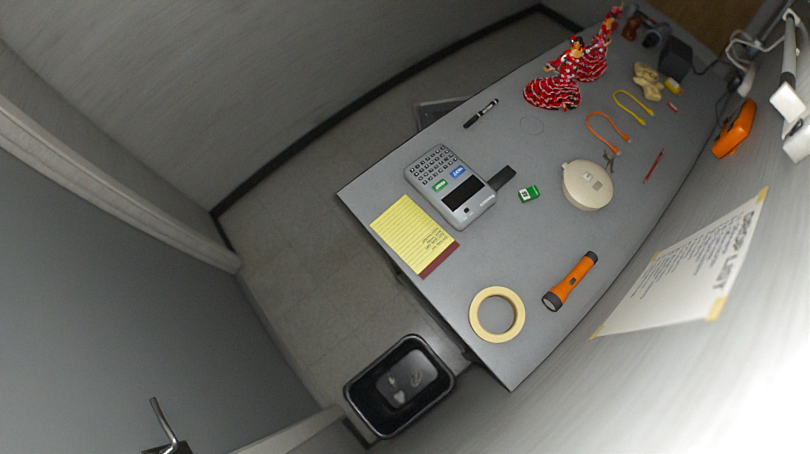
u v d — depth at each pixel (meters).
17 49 0.414
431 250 0.680
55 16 0.464
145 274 0.865
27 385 0.266
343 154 1.875
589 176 0.670
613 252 0.652
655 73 0.778
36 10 0.391
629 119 0.770
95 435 0.349
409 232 0.696
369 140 1.895
